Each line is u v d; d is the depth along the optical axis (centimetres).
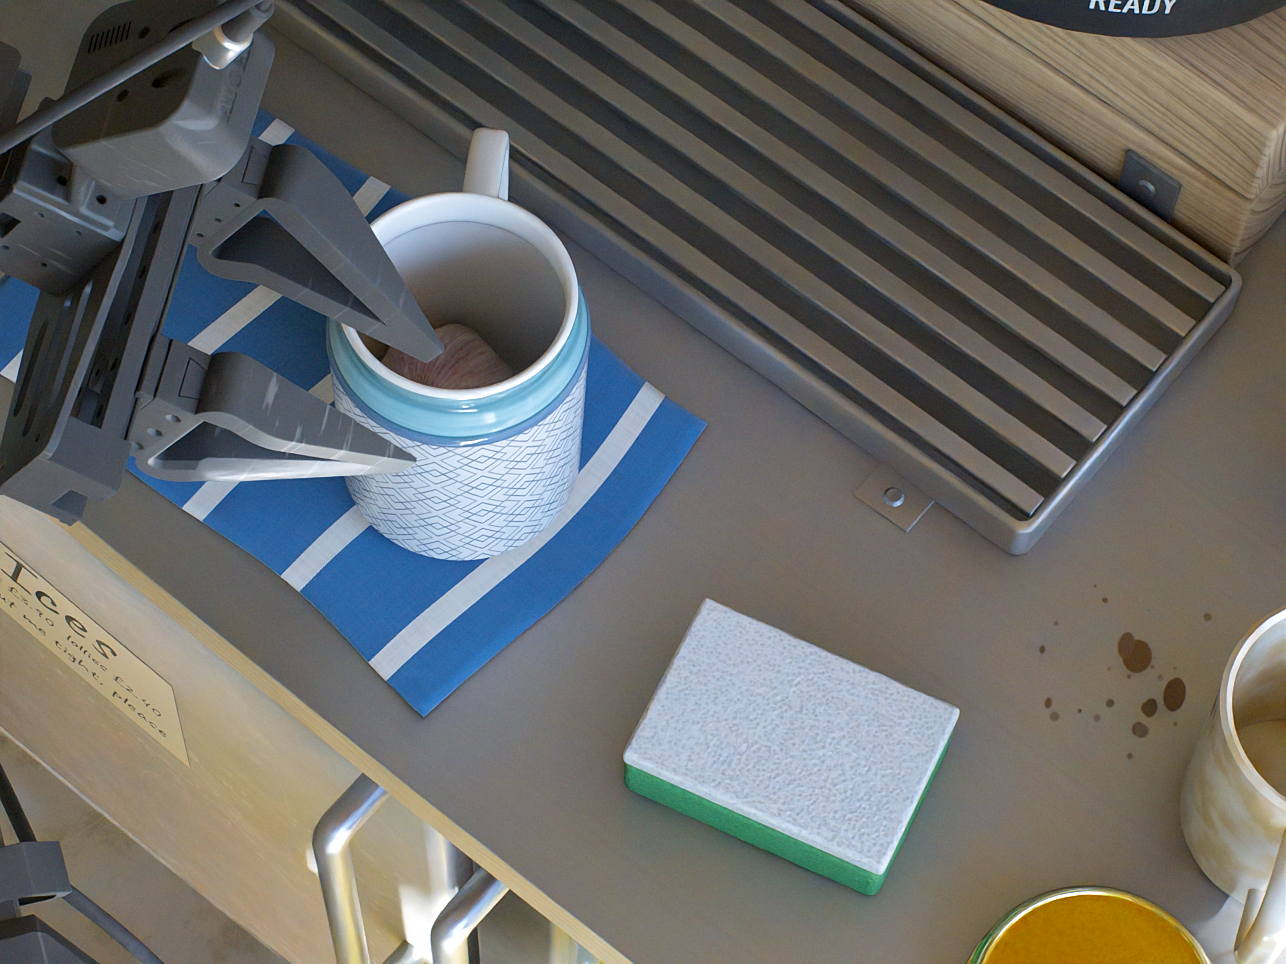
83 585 135.2
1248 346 117.3
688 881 107.2
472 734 109.4
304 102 121.1
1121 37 111.7
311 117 120.7
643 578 112.3
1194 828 106.3
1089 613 112.1
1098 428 113.1
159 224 88.5
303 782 134.0
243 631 110.9
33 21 122.5
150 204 90.7
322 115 120.8
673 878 107.2
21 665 155.6
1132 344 114.7
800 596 112.1
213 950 125.7
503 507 108.4
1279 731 109.6
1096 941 104.7
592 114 120.6
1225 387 116.5
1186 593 112.6
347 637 110.8
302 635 110.9
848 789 105.4
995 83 119.4
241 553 112.3
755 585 112.3
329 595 111.5
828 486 114.2
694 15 122.9
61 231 85.1
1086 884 107.5
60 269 86.9
